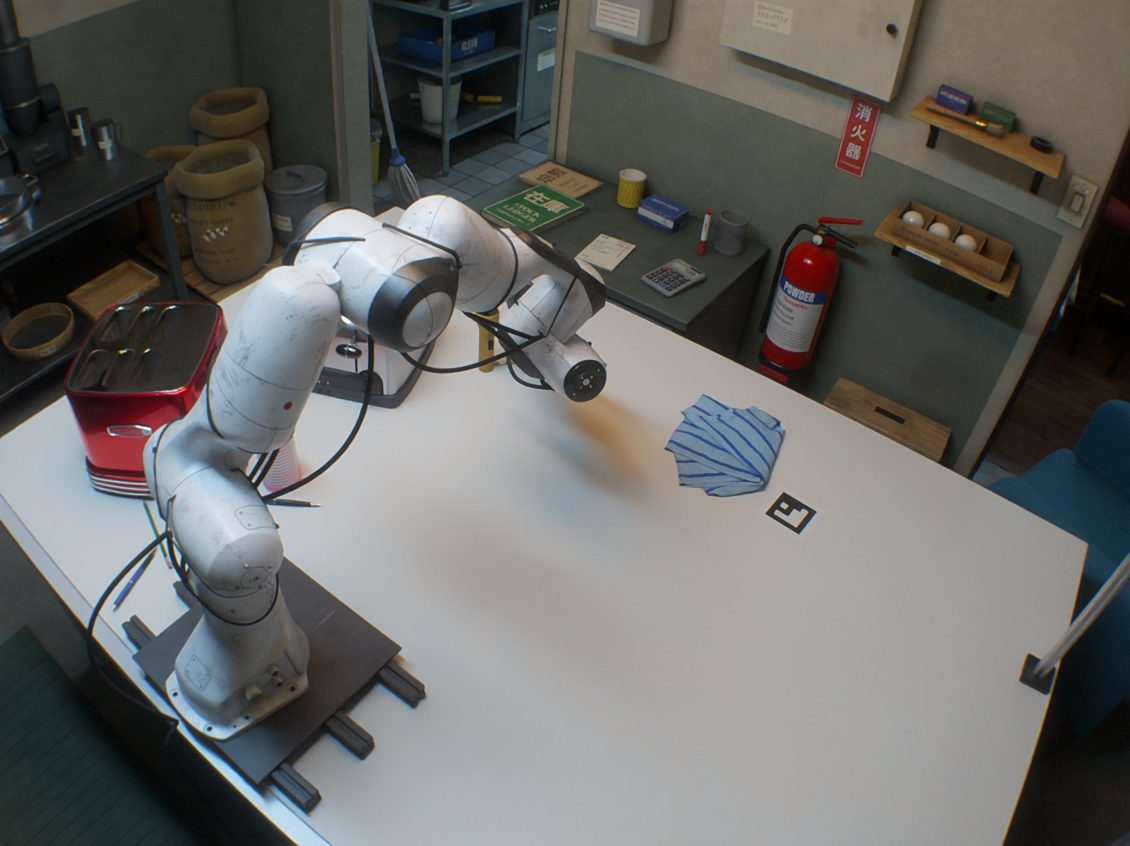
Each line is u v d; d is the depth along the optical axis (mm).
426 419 1583
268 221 3079
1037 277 1836
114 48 2746
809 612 1312
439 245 893
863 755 1119
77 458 1424
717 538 1419
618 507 1456
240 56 3260
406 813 1017
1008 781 1080
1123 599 1548
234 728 1033
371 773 1055
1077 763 1870
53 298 2760
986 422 2133
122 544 1292
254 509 862
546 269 1097
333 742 1083
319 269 851
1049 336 2229
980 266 1772
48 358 2507
